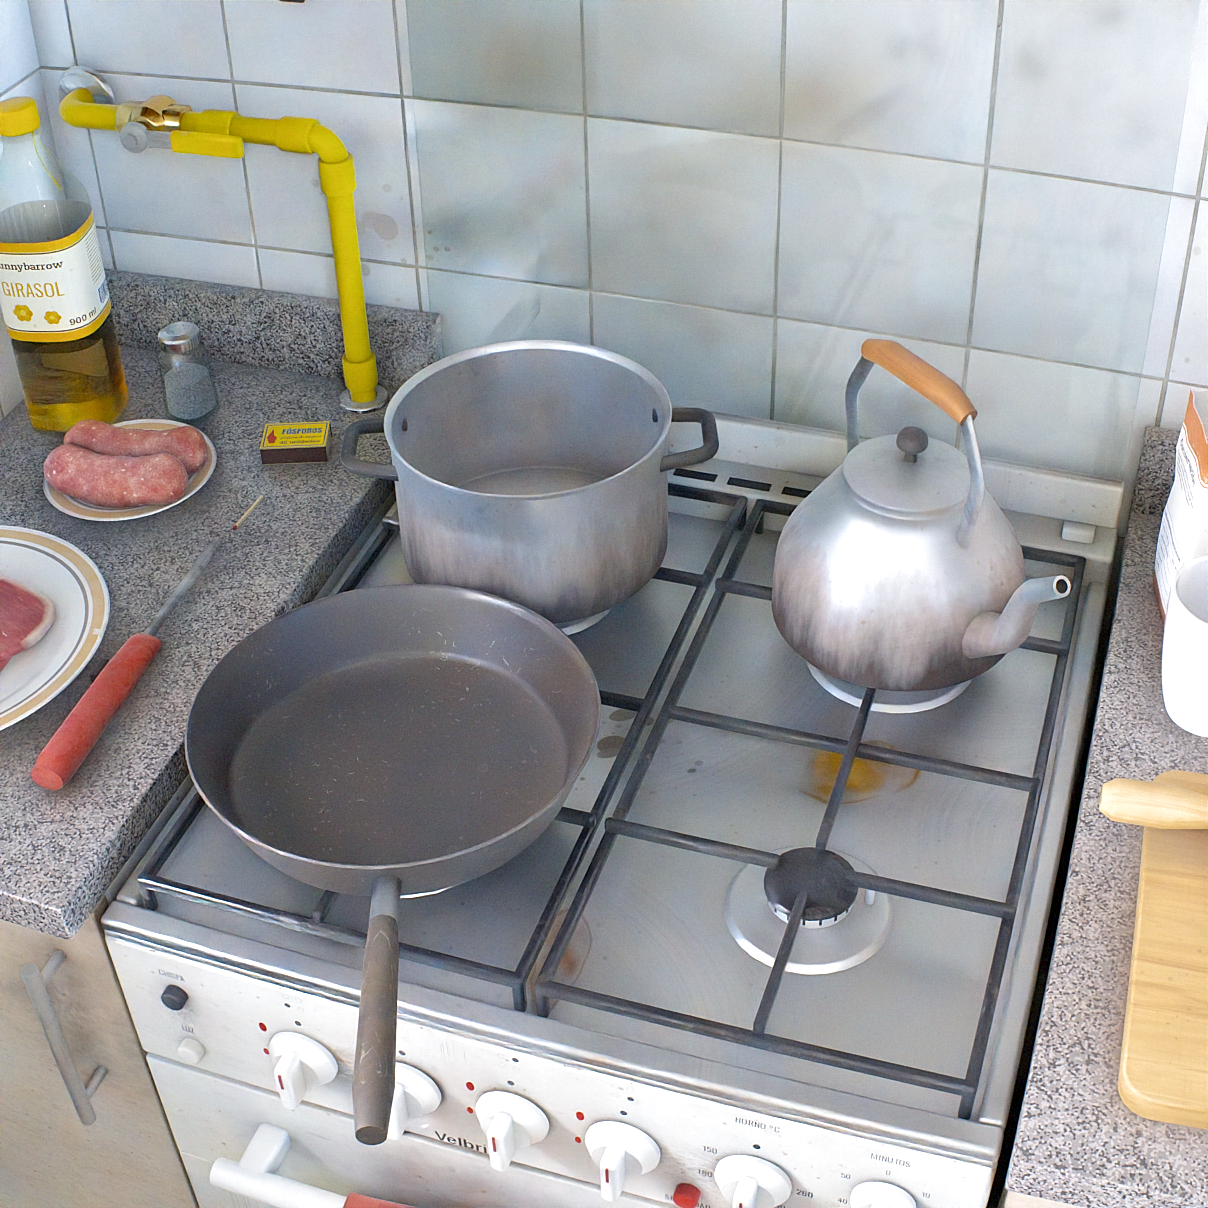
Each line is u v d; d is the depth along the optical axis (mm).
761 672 1247
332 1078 1071
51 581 1259
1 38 1356
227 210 1447
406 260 1421
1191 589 1126
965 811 1135
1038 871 1080
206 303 1490
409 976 1039
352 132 1361
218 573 1289
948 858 1103
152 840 1132
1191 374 1255
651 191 1310
